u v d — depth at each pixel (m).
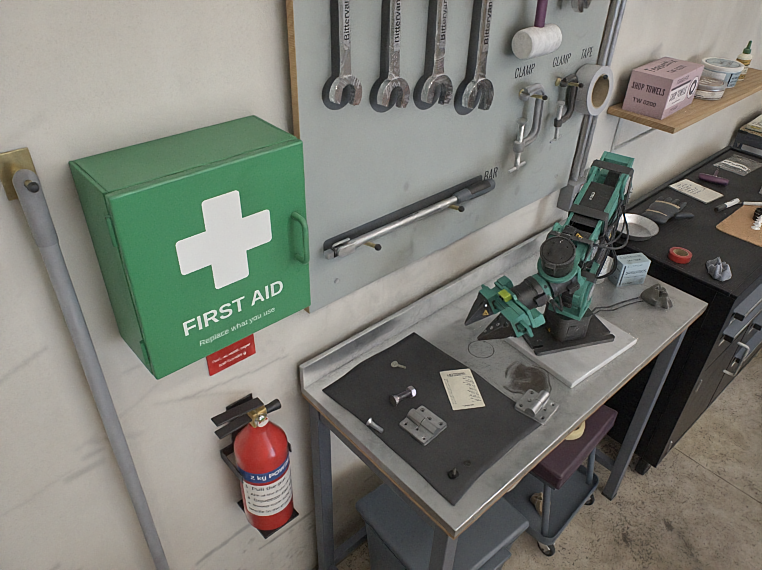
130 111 0.794
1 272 0.777
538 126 1.358
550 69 1.357
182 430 1.134
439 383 1.308
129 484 1.033
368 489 1.776
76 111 0.749
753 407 2.446
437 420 1.208
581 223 1.179
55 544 1.049
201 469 1.222
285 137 0.853
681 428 2.025
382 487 1.559
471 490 1.092
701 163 2.295
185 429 1.138
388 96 1.008
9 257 0.775
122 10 0.732
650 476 2.156
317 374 1.298
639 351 1.416
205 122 0.875
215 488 1.282
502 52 1.213
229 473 1.291
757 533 1.984
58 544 1.054
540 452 1.166
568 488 2.005
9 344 0.828
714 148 2.509
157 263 0.776
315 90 0.941
